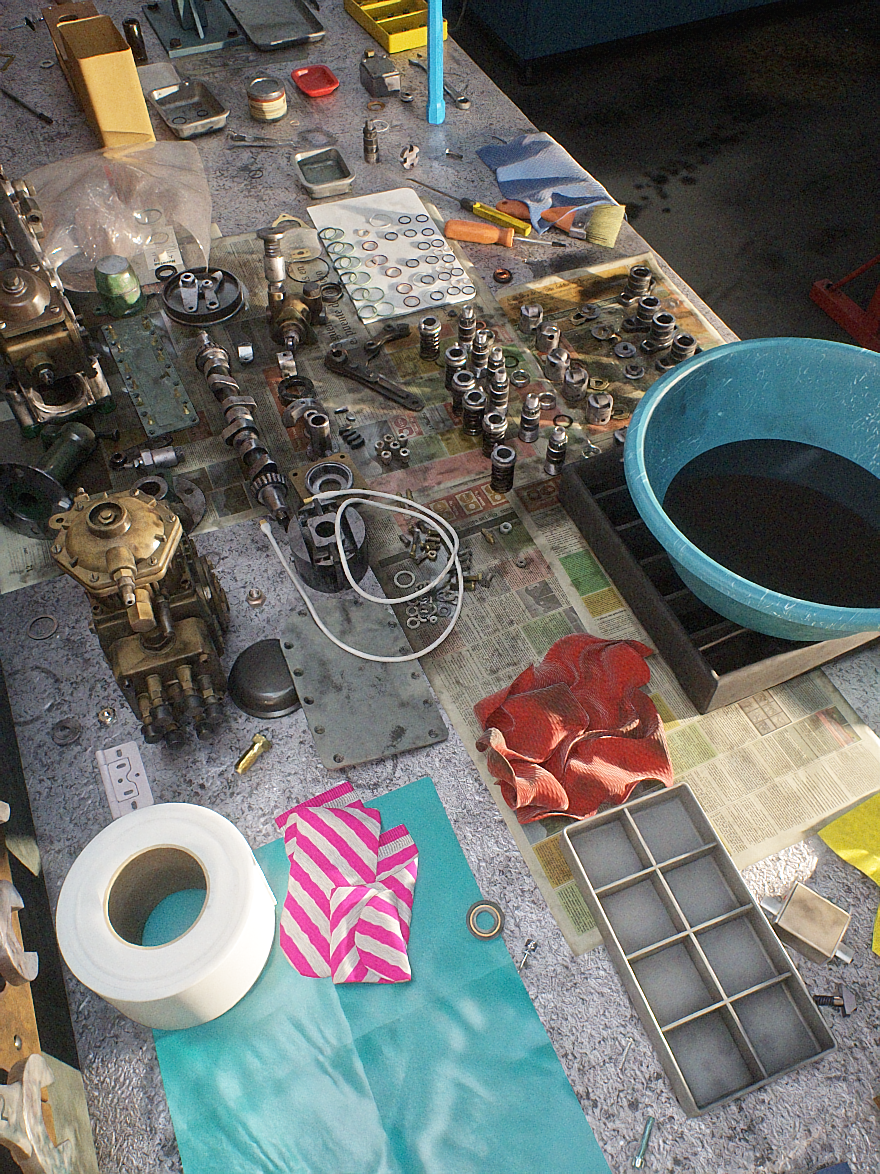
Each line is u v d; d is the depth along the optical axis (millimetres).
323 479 1115
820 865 855
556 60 3476
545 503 1109
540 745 893
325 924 817
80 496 859
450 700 951
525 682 921
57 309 974
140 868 766
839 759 915
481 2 3563
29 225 1241
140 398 1202
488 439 1127
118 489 1118
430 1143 725
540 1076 752
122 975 695
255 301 1329
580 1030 772
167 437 1163
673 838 862
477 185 1508
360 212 1453
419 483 1127
